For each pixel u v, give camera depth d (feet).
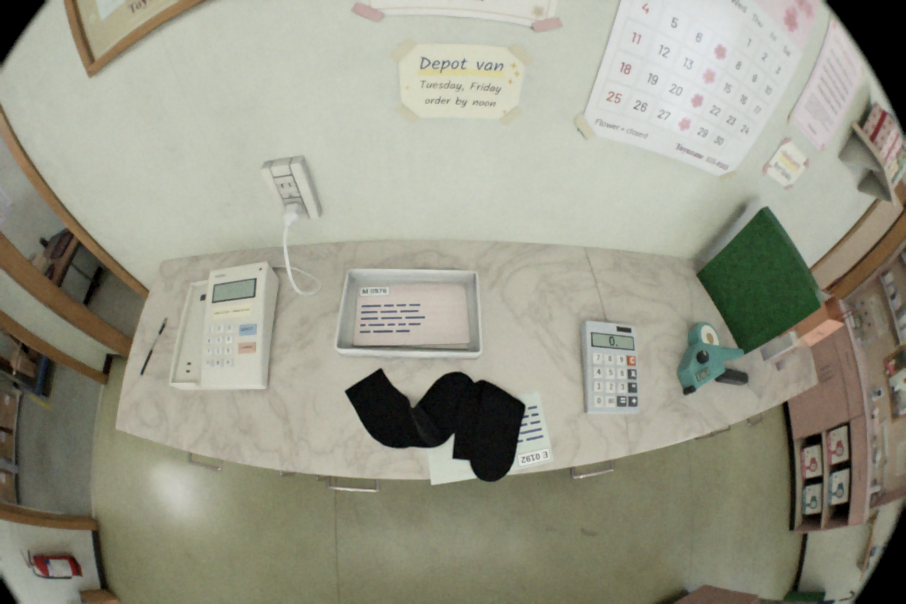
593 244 1.918
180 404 1.374
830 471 2.070
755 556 2.634
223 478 3.650
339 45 0.802
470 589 3.167
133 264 1.801
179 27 0.501
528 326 1.660
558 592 3.081
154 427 1.290
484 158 1.346
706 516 3.353
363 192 1.526
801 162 0.798
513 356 1.582
